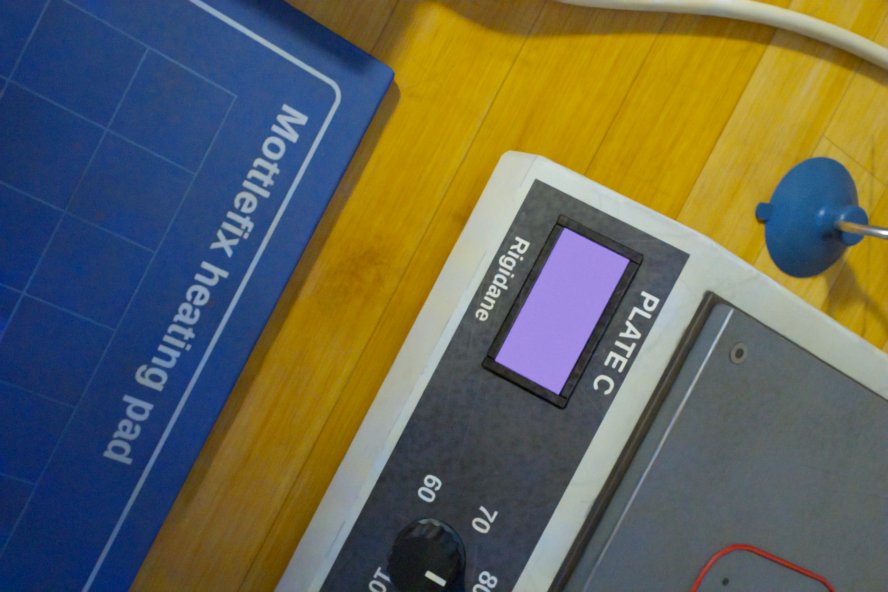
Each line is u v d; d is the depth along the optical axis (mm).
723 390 251
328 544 265
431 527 251
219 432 269
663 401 253
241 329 260
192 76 238
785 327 270
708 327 251
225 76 242
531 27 279
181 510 270
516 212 260
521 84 282
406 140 271
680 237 253
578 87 290
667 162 310
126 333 247
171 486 262
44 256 234
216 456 271
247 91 245
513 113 283
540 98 285
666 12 296
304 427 280
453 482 258
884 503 290
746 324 249
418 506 260
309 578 266
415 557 242
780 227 332
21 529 248
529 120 286
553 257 257
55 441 246
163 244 245
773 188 331
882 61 330
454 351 260
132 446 255
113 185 237
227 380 261
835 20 324
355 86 256
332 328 276
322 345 276
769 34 314
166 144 240
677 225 254
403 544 242
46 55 224
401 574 242
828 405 269
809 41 322
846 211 321
